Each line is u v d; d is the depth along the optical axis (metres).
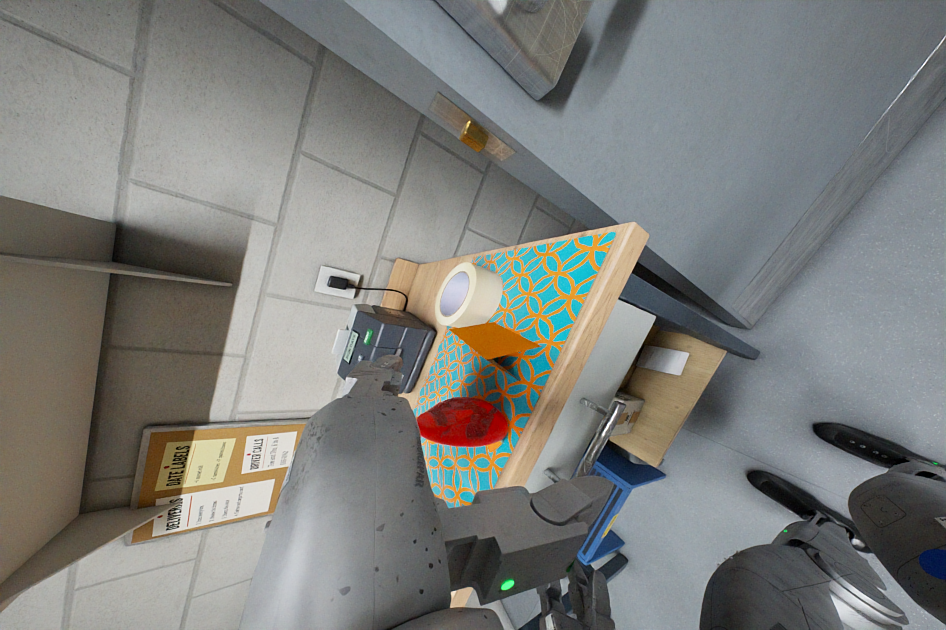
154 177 0.405
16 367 0.323
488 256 0.332
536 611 1.043
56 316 0.352
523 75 0.156
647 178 0.257
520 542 0.072
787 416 0.628
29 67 0.325
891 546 0.191
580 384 0.259
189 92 0.393
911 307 0.528
